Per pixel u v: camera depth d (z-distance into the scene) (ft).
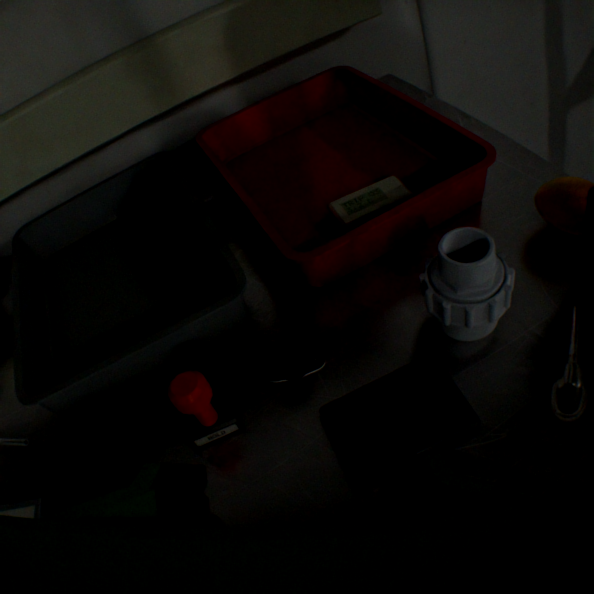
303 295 1.771
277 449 1.410
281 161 2.361
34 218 2.456
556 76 3.106
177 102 2.327
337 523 1.204
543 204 1.485
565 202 1.410
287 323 1.712
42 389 1.770
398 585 0.176
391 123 2.214
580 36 2.950
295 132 2.498
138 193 2.504
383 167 2.072
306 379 1.536
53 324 2.133
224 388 1.621
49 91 2.179
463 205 1.730
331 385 1.490
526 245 1.555
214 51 2.234
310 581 0.187
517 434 1.172
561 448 1.094
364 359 1.509
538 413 1.183
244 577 0.195
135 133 2.523
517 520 0.203
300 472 1.338
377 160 2.118
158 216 2.405
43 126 2.195
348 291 1.711
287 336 1.675
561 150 3.558
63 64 2.212
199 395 1.344
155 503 0.353
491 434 1.203
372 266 1.747
